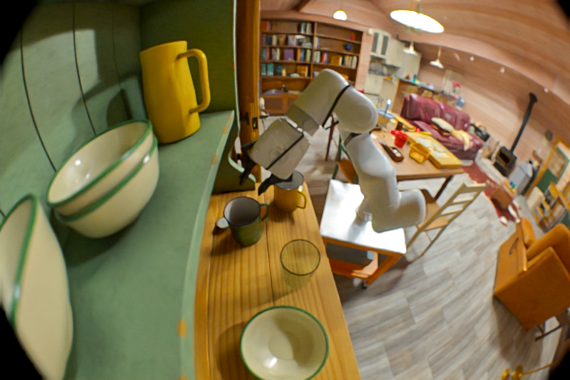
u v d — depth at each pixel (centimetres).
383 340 81.7
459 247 134.1
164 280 10.9
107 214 9.1
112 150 15.6
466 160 297.4
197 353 21.7
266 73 306.7
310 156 237.1
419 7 71.0
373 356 73.9
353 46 287.8
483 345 51.9
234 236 40.4
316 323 25.6
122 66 19.2
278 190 47.0
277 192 47.9
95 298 7.1
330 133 204.9
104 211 8.8
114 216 9.9
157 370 5.3
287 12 231.5
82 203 6.9
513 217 163.6
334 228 84.6
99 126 17.0
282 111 335.7
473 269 112.1
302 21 235.8
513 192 149.5
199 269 36.2
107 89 17.0
